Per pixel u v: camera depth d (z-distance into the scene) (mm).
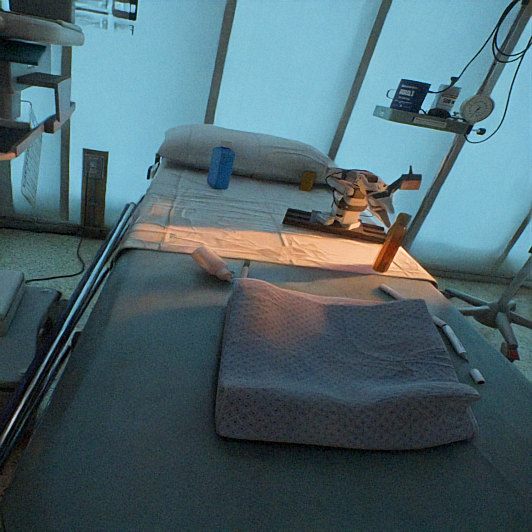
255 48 1880
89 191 2167
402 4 1836
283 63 1925
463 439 504
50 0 873
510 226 2530
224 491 406
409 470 468
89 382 505
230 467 432
